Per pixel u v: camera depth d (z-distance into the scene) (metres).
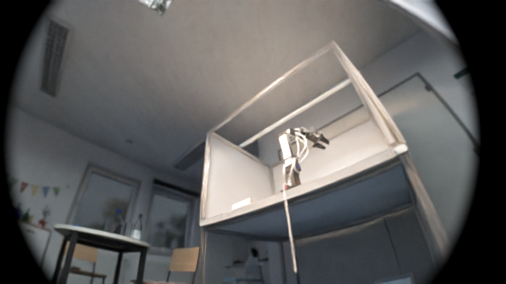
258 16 1.798
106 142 3.315
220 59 2.176
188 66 2.227
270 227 1.485
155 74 2.282
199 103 2.697
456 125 1.271
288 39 1.997
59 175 2.676
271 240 1.839
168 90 2.491
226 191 1.774
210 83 2.438
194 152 3.545
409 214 1.328
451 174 1.192
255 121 3.027
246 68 2.283
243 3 1.693
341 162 1.888
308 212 1.208
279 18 1.814
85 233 1.100
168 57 2.115
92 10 1.583
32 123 2.609
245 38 1.984
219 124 1.850
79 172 2.952
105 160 3.403
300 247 1.908
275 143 2.871
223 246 4.439
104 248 1.529
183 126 3.062
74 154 3.005
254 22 1.847
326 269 1.618
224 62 2.209
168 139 3.310
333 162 1.953
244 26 1.879
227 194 1.765
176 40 1.960
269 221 1.333
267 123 3.071
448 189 1.172
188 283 3.280
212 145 1.924
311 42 2.020
